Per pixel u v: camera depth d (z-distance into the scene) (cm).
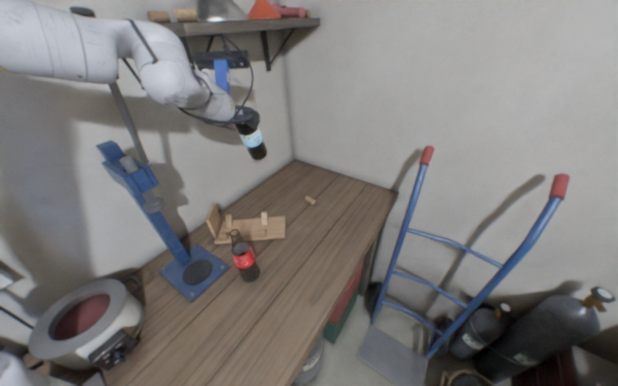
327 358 125.1
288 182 111.4
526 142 68.1
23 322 52.8
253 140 69.9
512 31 57.8
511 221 82.7
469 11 60.1
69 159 53.1
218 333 58.4
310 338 56.8
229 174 94.8
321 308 62.6
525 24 56.0
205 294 66.8
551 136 64.3
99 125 55.5
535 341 86.0
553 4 52.1
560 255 79.7
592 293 70.8
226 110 46.5
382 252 131.5
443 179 88.3
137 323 58.4
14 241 50.1
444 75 70.5
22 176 48.0
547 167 68.6
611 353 88.3
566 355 88.7
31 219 51.2
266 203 99.2
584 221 70.6
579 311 74.1
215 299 65.6
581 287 81.5
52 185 52.2
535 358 89.7
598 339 88.2
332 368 121.5
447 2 61.5
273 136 109.8
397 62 75.7
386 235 122.2
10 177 46.7
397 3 67.4
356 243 80.1
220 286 68.7
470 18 60.7
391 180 101.8
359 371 120.1
